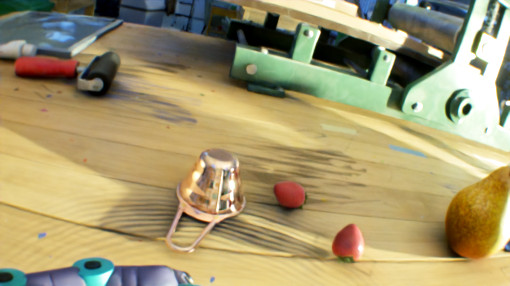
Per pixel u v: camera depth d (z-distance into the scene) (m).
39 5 1.525
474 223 0.237
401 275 0.231
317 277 0.213
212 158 0.240
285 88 0.530
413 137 0.547
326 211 0.287
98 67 0.365
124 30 0.711
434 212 0.331
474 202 0.244
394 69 0.748
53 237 0.176
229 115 0.417
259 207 0.268
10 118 0.272
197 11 7.126
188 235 0.218
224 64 0.627
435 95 0.545
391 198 0.335
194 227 0.227
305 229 0.257
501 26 0.487
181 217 0.232
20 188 0.200
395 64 0.745
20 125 0.268
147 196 0.242
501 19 0.485
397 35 0.543
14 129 0.259
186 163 0.296
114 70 0.395
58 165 0.238
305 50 0.503
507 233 0.229
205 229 0.219
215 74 0.555
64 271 0.077
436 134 0.614
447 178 0.427
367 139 0.471
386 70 0.531
